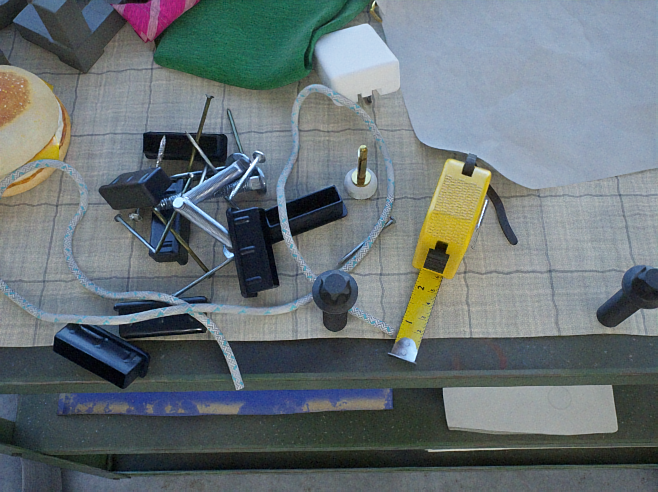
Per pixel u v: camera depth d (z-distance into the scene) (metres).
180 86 0.509
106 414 0.781
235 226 0.429
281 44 0.509
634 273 0.383
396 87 0.472
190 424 0.775
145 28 0.510
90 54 0.509
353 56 0.470
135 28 0.509
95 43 0.508
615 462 1.109
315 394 0.784
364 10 0.538
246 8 0.529
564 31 0.526
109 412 0.777
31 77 0.462
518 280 0.446
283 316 0.435
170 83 0.510
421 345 0.430
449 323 0.434
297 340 0.432
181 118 0.499
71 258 0.448
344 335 0.430
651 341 0.430
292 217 0.462
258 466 1.111
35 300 0.443
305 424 0.774
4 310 0.440
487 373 0.422
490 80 0.508
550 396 0.775
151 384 0.430
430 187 0.474
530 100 0.502
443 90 0.506
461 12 0.537
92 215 0.467
